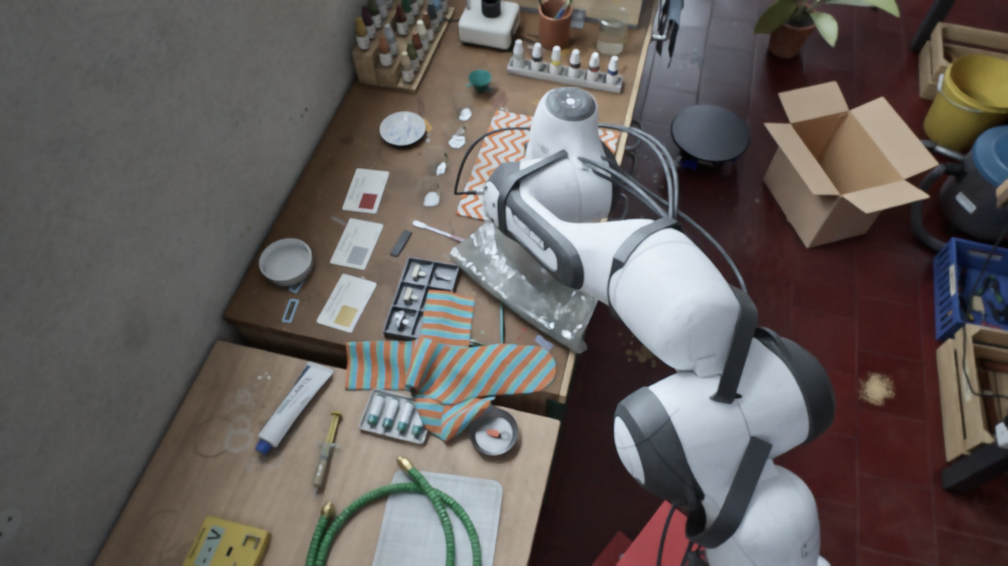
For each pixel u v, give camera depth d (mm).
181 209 1024
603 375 2032
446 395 1124
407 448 1087
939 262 2214
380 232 1285
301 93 1300
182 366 1111
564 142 901
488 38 1529
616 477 1872
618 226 748
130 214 922
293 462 1073
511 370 1128
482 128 1430
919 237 2288
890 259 2265
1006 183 1785
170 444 1086
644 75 2723
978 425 1788
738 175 2451
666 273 663
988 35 2649
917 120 2607
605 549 1760
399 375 1147
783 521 608
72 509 932
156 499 1040
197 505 1036
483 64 1534
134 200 923
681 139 2388
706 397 632
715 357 646
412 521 1024
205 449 1082
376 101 1469
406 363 1145
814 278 2222
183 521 1024
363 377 1147
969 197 2194
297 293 1213
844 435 1942
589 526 1802
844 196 2043
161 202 977
